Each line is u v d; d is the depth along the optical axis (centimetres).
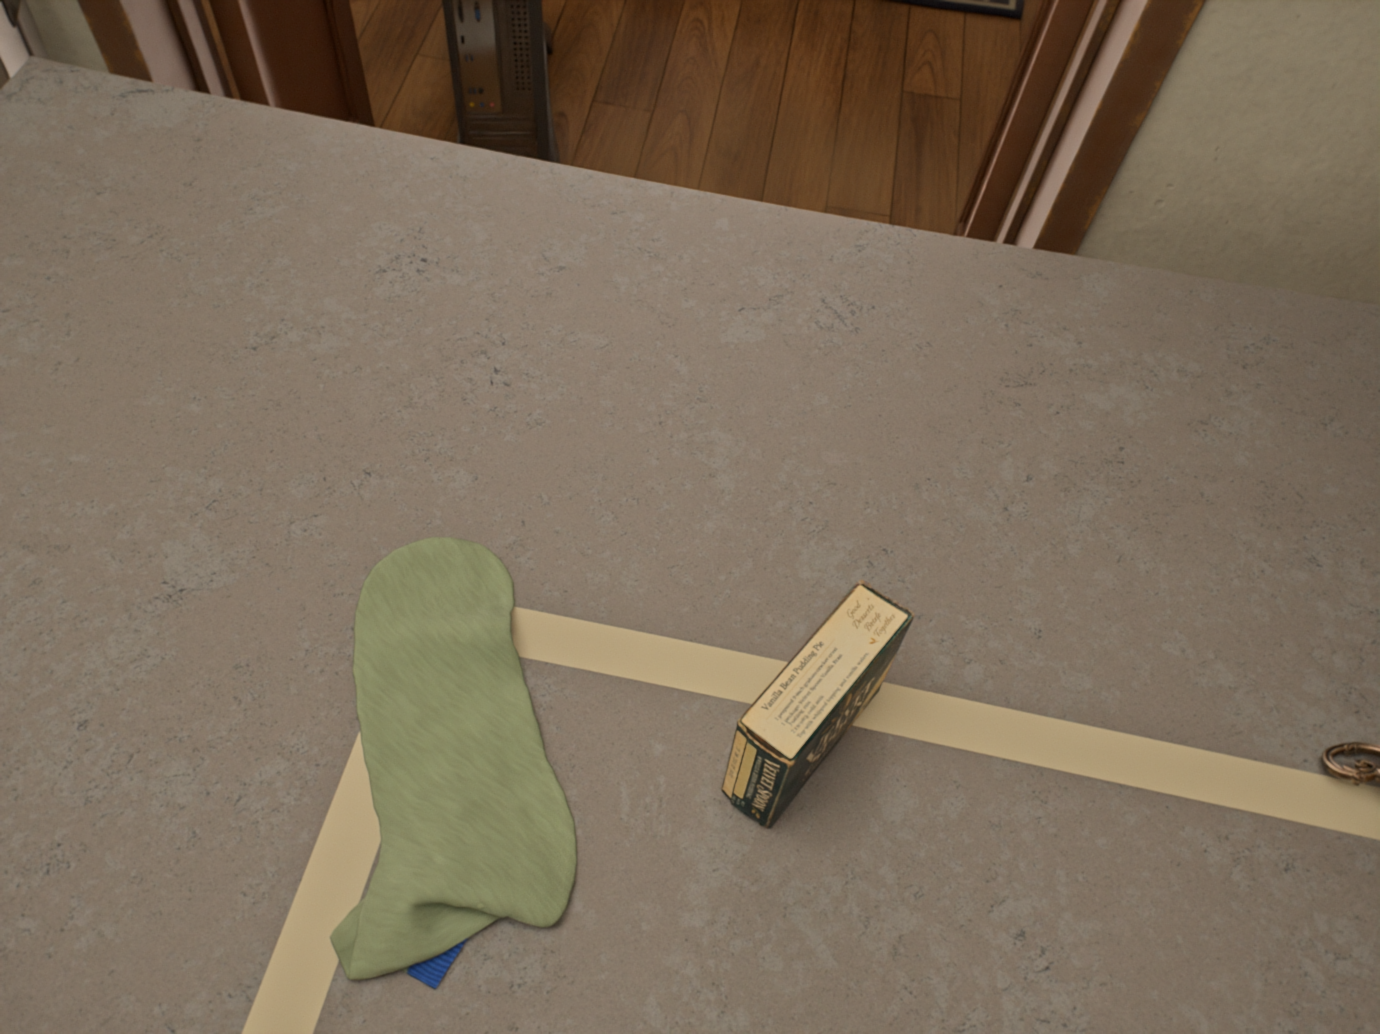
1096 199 108.9
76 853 53.7
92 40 113.7
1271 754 61.8
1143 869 57.5
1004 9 245.6
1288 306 82.5
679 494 68.5
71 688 58.3
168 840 54.3
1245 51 95.9
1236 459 73.7
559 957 52.6
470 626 60.3
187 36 119.2
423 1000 51.2
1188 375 77.8
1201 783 60.4
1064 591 66.7
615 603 63.7
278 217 79.4
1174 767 60.8
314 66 156.4
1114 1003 53.7
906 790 58.7
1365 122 99.8
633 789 57.5
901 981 53.3
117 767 56.2
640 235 81.6
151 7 113.6
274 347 72.5
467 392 71.8
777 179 209.8
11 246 75.5
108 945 51.6
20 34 107.8
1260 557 69.3
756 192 207.3
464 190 82.7
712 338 76.3
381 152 84.3
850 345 77.0
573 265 79.3
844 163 213.9
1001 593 66.3
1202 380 77.6
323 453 68.1
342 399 70.6
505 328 75.3
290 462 67.5
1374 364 79.7
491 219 81.2
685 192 84.7
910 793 58.7
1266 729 62.6
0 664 58.8
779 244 82.3
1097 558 68.3
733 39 233.9
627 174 207.1
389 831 54.9
